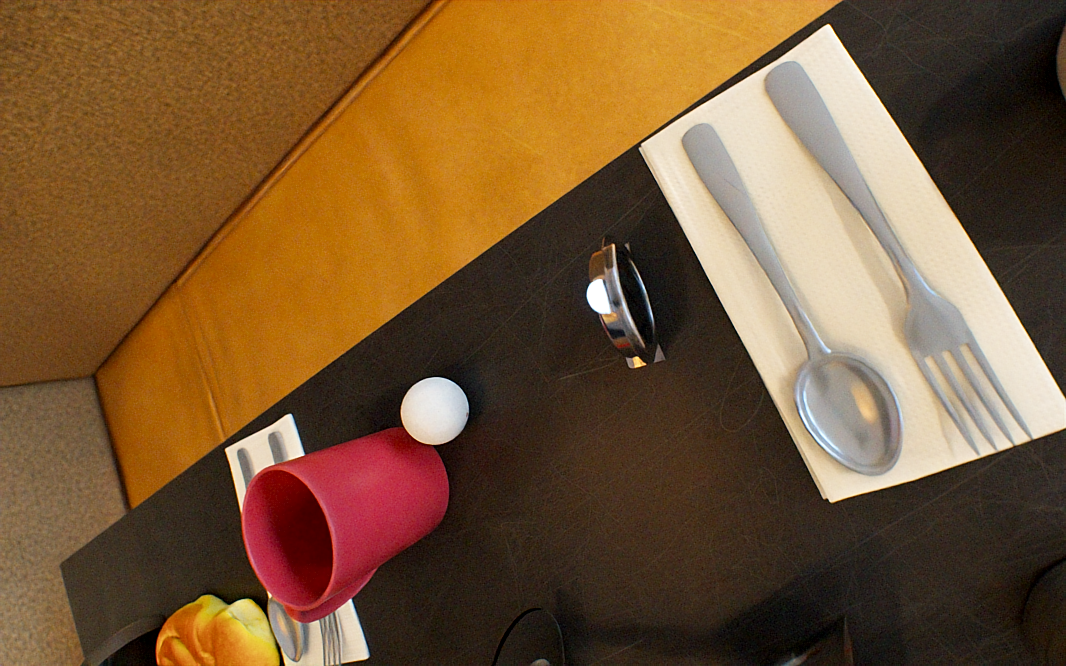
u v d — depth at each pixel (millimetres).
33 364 998
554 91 605
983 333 191
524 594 297
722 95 232
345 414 363
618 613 269
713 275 237
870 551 214
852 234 211
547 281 284
